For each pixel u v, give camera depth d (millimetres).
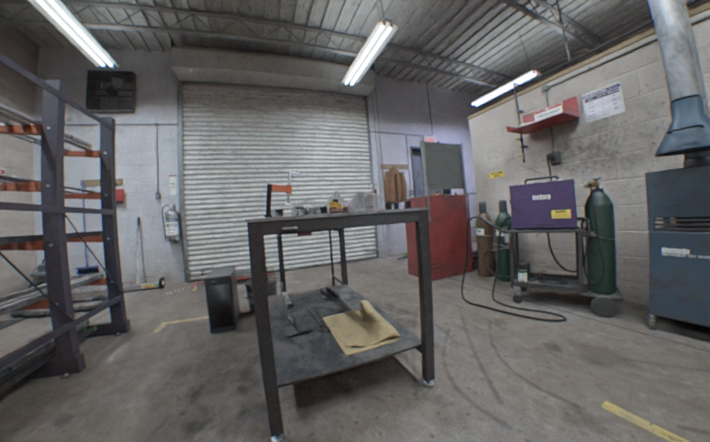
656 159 1355
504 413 816
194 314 2059
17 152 2428
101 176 1653
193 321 1903
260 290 790
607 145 1620
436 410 881
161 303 2371
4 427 739
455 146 2890
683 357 888
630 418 677
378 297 2288
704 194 942
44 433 743
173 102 3298
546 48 3707
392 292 2400
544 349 1171
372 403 955
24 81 2483
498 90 3768
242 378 1160
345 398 997
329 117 4099
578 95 1768
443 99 5100
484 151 2740
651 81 1328
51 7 1582
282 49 3600
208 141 3433
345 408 937
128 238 3052
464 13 3011
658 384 784
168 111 3275
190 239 3296
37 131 1124
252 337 1612
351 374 1165
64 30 1812
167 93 3269
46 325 1765
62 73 2772
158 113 3226
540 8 2820
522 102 2238
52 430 762
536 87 2080
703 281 951
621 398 768
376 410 914
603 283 1465
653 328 1142
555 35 3376
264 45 3415
